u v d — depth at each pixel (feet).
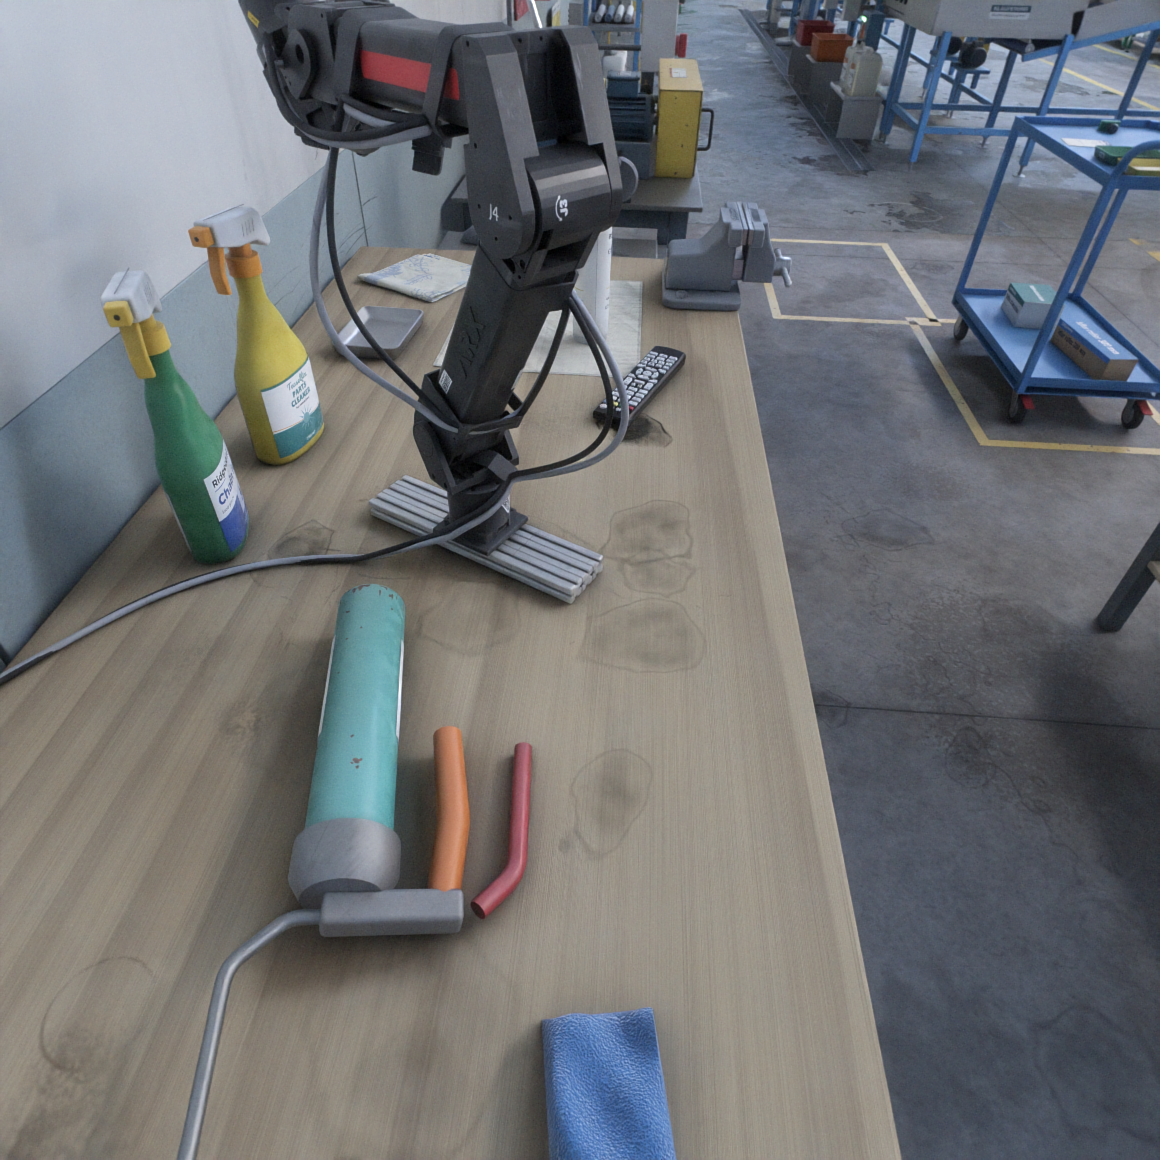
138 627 2.303
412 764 1.957
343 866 1.530
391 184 5.527
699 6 42.571
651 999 1.549
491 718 2.069
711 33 34.320
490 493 2.386
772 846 1.802
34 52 2.234
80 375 2.505
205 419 2.386
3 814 1.835
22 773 1.920
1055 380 8.605
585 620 2.353
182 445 2.264
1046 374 8.826
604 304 3.656
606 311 3.694
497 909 1.681
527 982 1.570
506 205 1.532
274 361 2.743
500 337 1.873
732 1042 1.493
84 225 2.480
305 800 1.875
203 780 1.913
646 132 7.368
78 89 2.416
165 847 1.778
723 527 2.710
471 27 1.560
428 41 1.577
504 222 1.560
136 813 1.842
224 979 1.405
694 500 2.828
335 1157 1.349
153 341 2.130
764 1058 1.473
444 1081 1.437
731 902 1.701
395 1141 1.367
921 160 18.160
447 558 2.562
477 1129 1.382
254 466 2.951
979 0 15.347
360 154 2.455
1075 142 8.506
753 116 21.515
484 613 2.369
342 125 1.870
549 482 2.900
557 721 2.065
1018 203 15.689
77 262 2.459
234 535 2.499
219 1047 1.474
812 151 18.650
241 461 2.976
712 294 4.169
